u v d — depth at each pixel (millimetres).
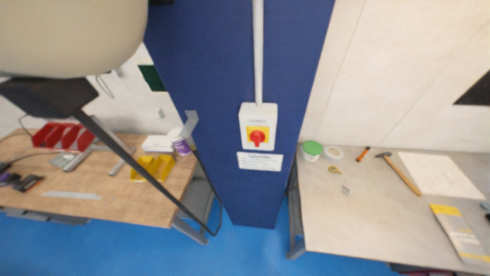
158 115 1201
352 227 824
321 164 1100
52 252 1585
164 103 1176
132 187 1053
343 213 873
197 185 1821
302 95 447
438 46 721
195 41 376
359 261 1414
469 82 817
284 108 488
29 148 1365
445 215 820
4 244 1658
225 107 513
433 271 1034
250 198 1064
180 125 1336
